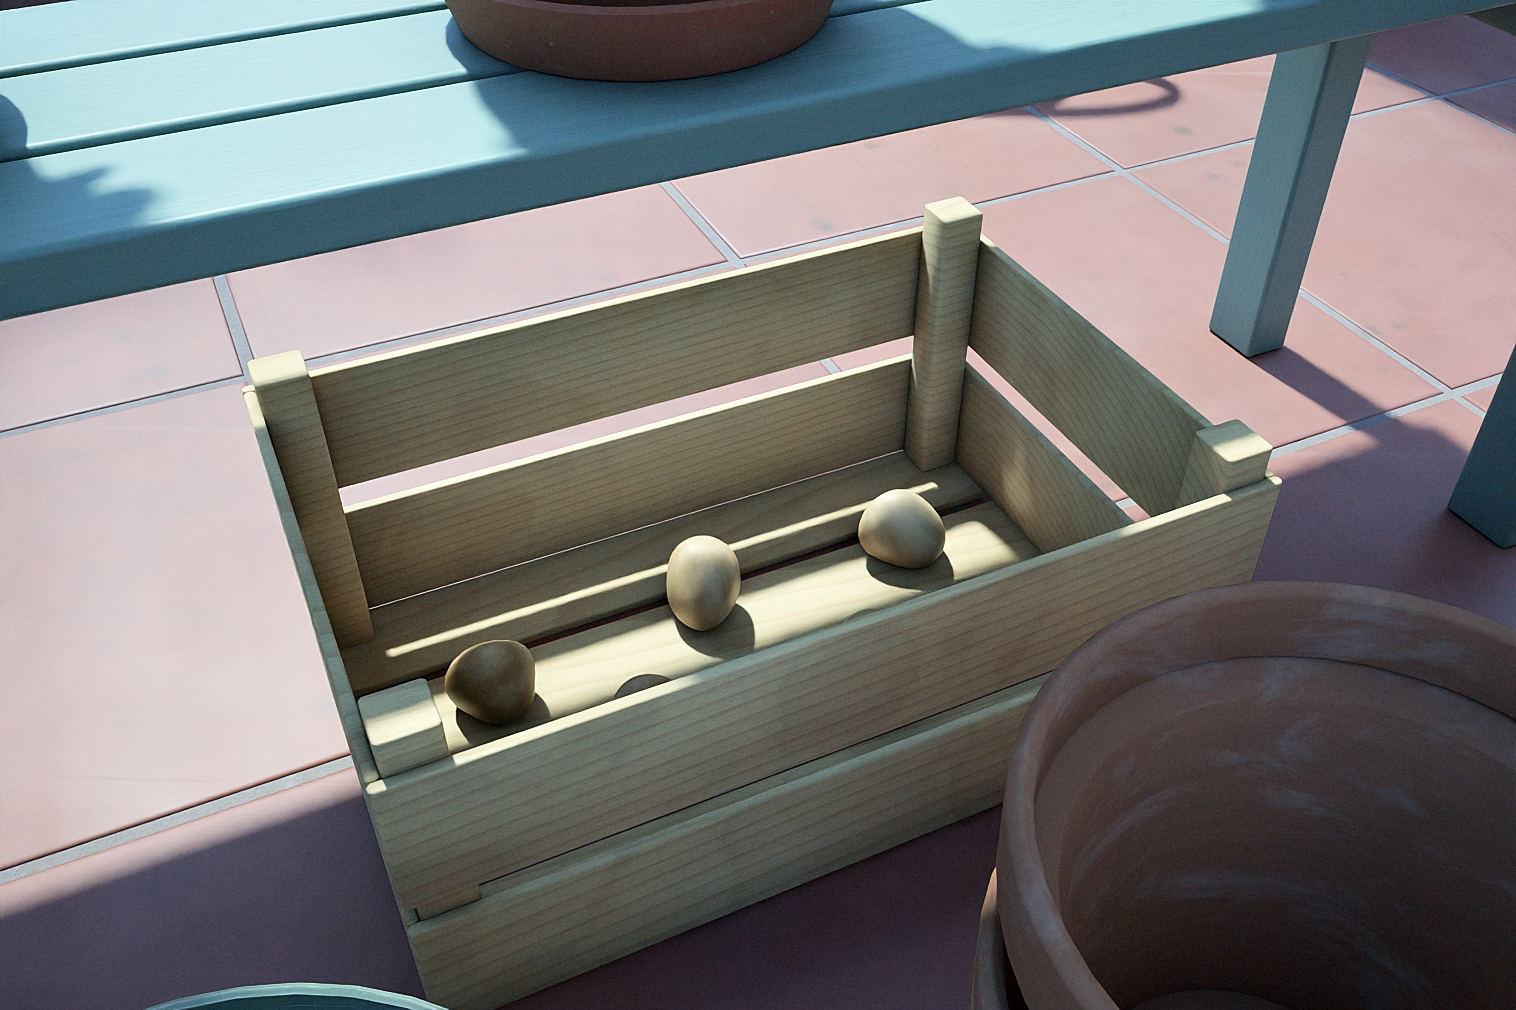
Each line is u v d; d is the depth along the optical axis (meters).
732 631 0.669
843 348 0.715
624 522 0.720
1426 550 0.723
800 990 0.527
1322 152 0.778
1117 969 0.428
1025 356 0.675
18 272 0.366
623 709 0.446
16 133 0.418
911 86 0.455
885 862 0.572
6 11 0.497
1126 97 1.169
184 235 0.379
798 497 0.748
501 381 0.634
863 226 0.994
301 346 0.871
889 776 0.538
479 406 0.637
